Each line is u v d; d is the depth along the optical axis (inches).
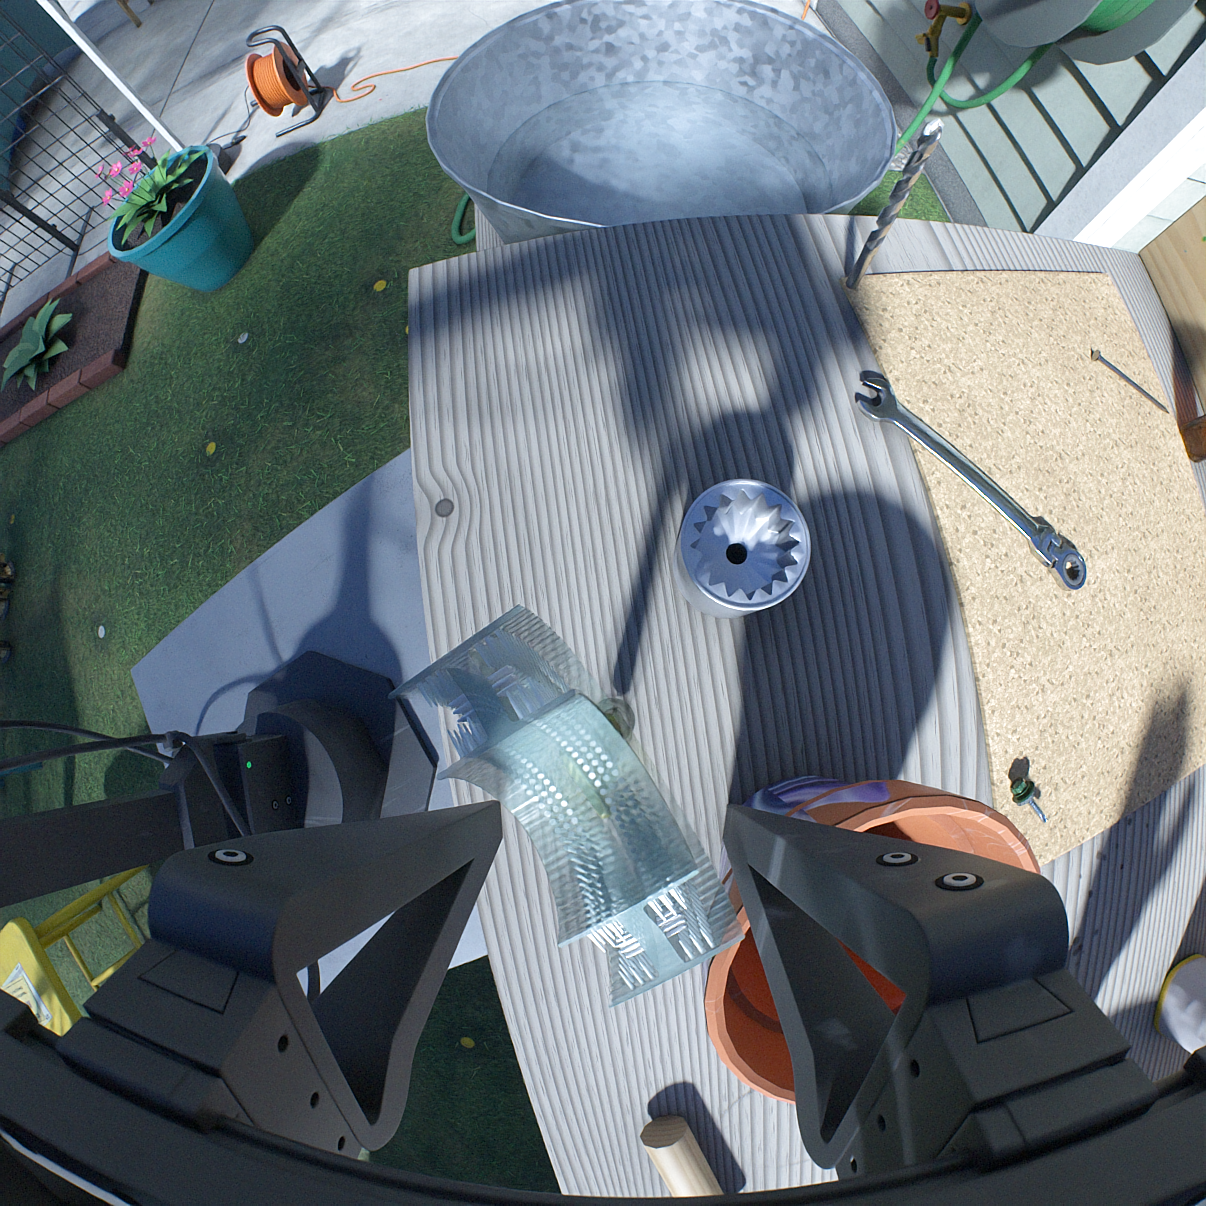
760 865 3.64
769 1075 4.85
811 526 9.64
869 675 9.38
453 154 19.27
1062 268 9.69
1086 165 23.94
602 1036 9.11
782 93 21.25
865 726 9.31
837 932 2.38
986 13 18.78
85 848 7.65
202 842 10.63
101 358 45.88
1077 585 8.73
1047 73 22.94
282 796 13.87
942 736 9.19
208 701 18.30
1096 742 8.72
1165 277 8.95
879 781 6.02
